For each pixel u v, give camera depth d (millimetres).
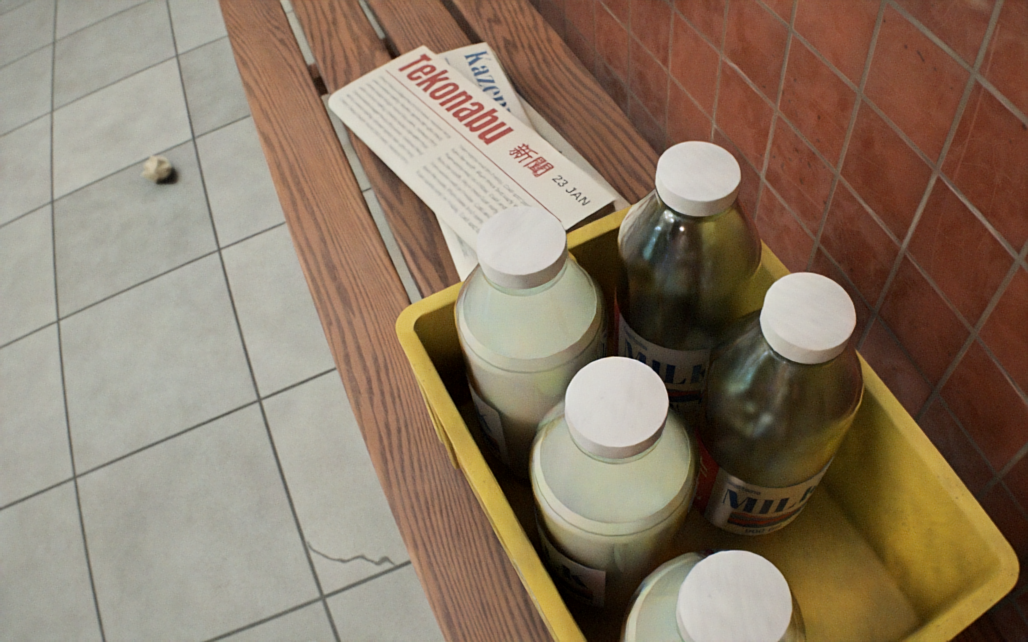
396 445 580
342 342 634
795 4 508
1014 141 375
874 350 585
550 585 387
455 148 661
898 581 481
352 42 859
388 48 1218
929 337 513
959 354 487
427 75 720
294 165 753
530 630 498
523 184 632
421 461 572
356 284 666
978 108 391
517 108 716
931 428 546
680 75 710
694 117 719
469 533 539
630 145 735
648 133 831
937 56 404
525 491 547
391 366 619
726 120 666
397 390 606
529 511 539
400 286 662
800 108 556
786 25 528
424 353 469
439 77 717
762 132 619
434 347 513
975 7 361
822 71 513
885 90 460
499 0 883
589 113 763
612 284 559
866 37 455
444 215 627
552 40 833
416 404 598
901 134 463
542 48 826
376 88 714
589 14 843
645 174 713
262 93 822
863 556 500
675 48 697
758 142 632
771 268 486
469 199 627
